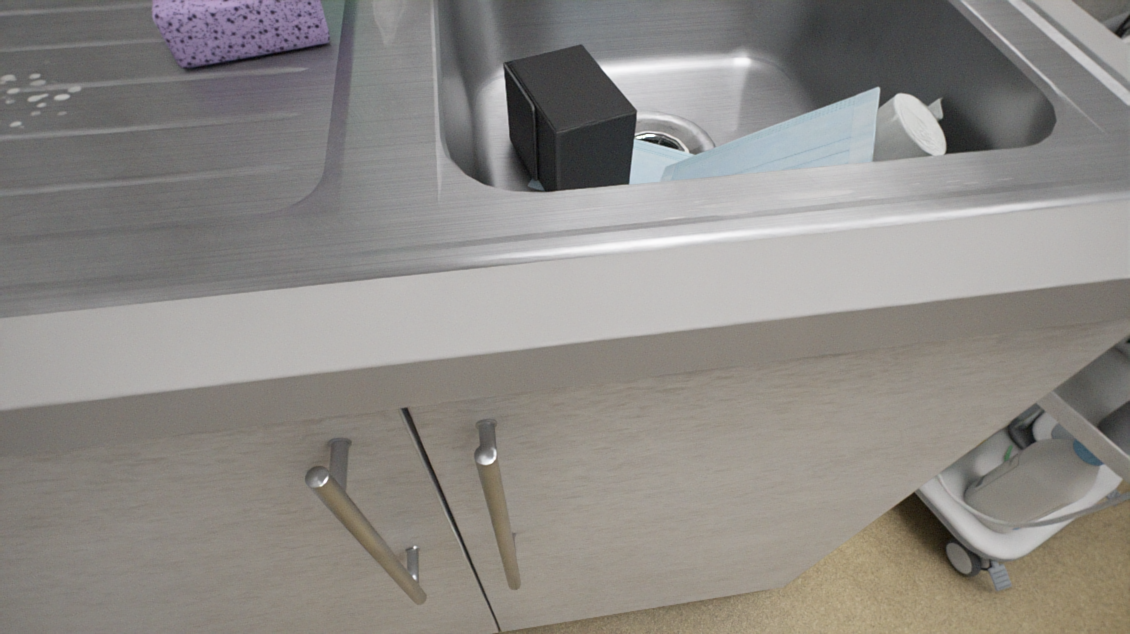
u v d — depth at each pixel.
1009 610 1.036
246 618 0.644
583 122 0.447
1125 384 0.833
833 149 0.403
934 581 1.062
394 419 0.339
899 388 0.406
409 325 0.251
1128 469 0.743
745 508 0.583
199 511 0.402
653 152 0.550
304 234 0.279
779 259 0.274
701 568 0.773
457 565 0.598
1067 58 0.371
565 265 0.271
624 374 0.275
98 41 0.381
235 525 0.431
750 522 0.627
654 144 0.558
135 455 0.330
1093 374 0.842
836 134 0.410
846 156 0.391
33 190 0.302
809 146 0.420
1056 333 0.373
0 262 0.268
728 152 0.481
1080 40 0.381
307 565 0.529
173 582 0.513
